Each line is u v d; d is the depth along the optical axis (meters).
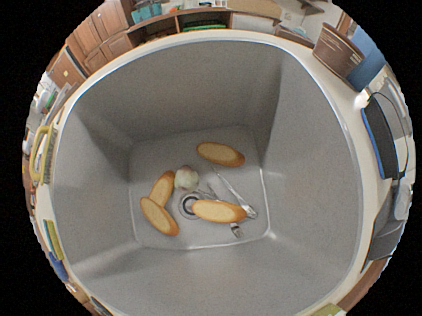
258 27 0.922
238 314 0.070
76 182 0.143
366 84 0.095
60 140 0.094
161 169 0.381
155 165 0.384
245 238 0.331
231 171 0.382
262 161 0.369
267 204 0.355
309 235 0.163
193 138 0.408
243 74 0.215
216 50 0.155
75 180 0.140
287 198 0.248
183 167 0.325
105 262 0.137
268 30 0.947
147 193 0.360
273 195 0.316
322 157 0.141
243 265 0.205
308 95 0.140
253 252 0.254
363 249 0.052
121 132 0.312
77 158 0.153
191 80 0.215
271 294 0.097
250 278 0.154
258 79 0.228
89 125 0.190
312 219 0.162
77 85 0.125
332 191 0.122
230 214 0.318
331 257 0.093
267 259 0.205
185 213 0.349
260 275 0.156
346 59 0.078
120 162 0.332
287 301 0.069
